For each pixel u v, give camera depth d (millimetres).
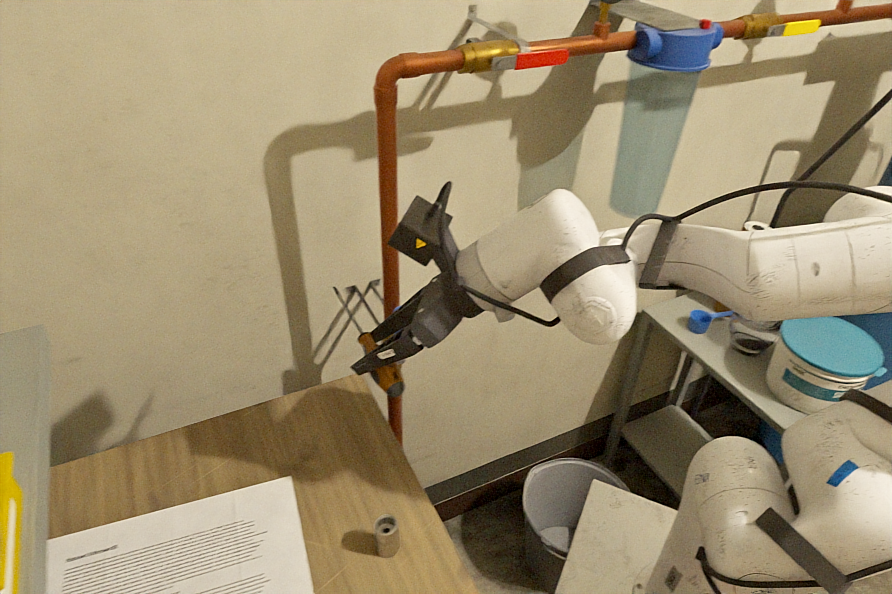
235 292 1050
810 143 1572
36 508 510
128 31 774
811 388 1271
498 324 1407
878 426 587
